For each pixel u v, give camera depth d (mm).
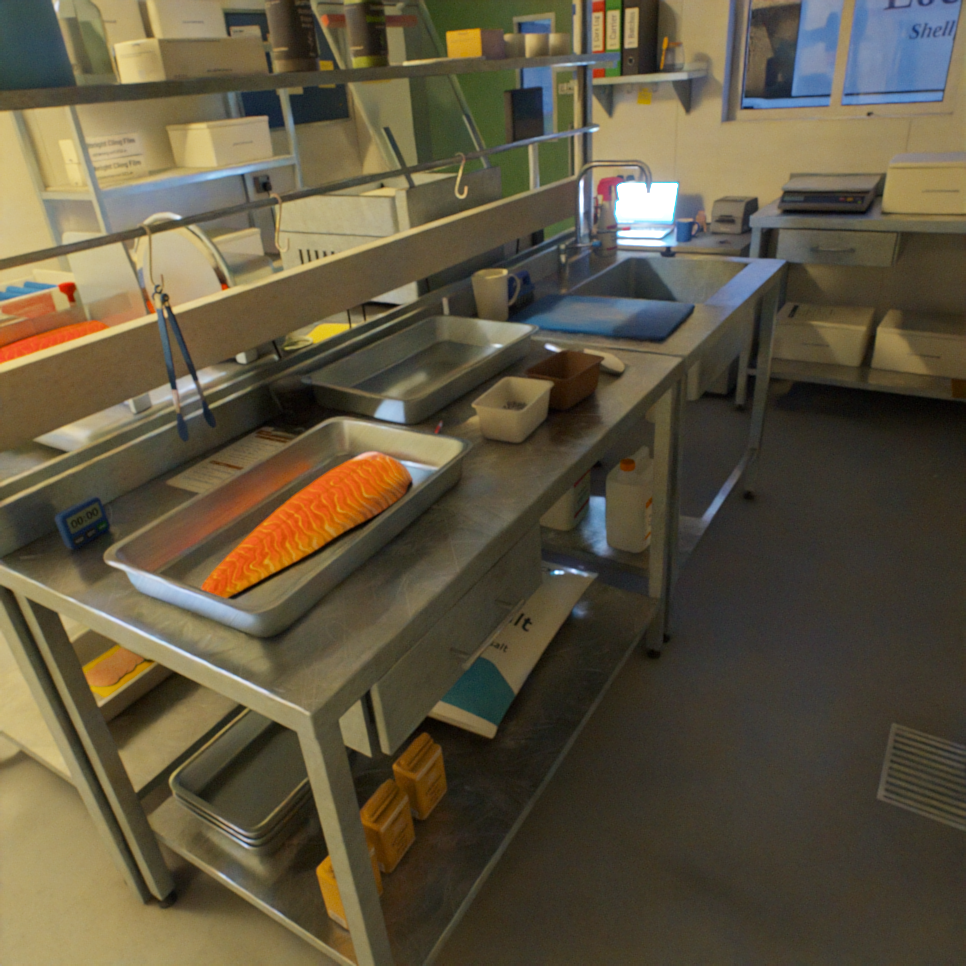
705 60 3671
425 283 2242
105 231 3187
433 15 4460
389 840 1382
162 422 1481
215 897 1636
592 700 1764
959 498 2822
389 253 1878
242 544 1143
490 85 4465
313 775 945
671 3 3640
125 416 1474
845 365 3472
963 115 3246
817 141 3574
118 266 1734
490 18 4291
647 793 1789
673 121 3870
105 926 1597
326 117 4649
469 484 1305
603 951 1479
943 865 1582
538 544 1297
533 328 1841
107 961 1531
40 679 1325
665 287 2713
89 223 3564
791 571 2504
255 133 3805
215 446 1515
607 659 1881
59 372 1242
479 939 1517
